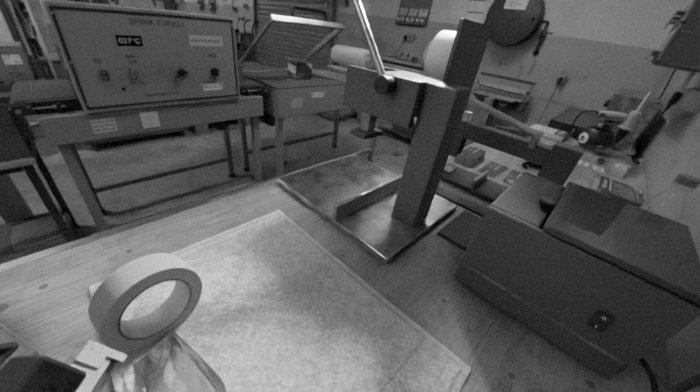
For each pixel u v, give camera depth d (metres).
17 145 1.051
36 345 0.315
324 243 0.525
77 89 1.039
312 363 0.335
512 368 0.358
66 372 0.131
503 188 0.785
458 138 0.779
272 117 1.963
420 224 0.589
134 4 1.202
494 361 0.364
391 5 3.564
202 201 0.595
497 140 0.706
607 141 1.190
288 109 1.758
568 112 1.820
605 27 2.260
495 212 0.385
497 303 0.429
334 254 0.503
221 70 1.388
